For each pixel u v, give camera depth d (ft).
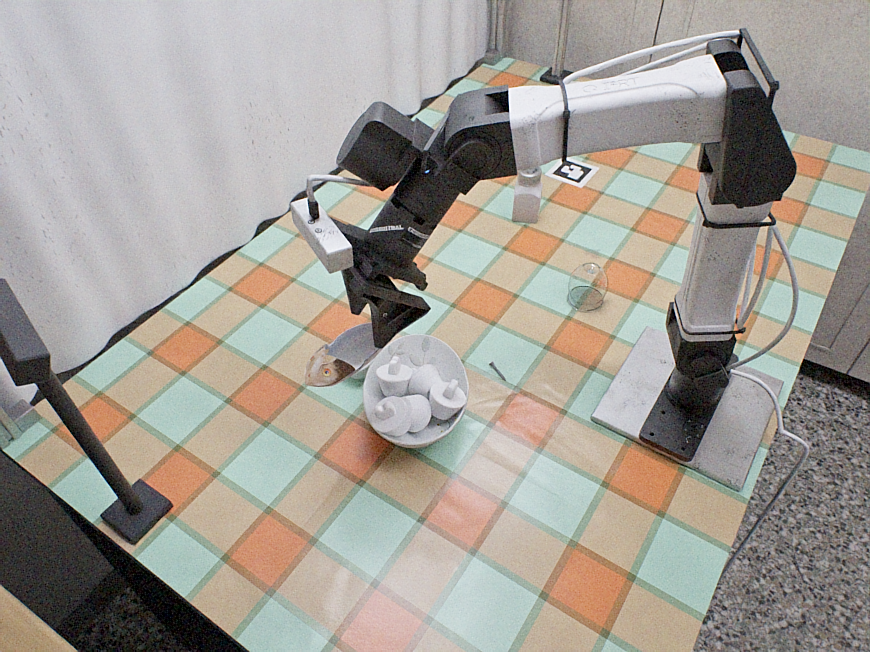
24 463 2.825
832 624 4.751
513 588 2.411
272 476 2.753
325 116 4.011
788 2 4.385
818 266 3.552
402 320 2.399
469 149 1.955
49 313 2.960
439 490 2.690
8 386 2.925
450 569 2.465
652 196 4.014
